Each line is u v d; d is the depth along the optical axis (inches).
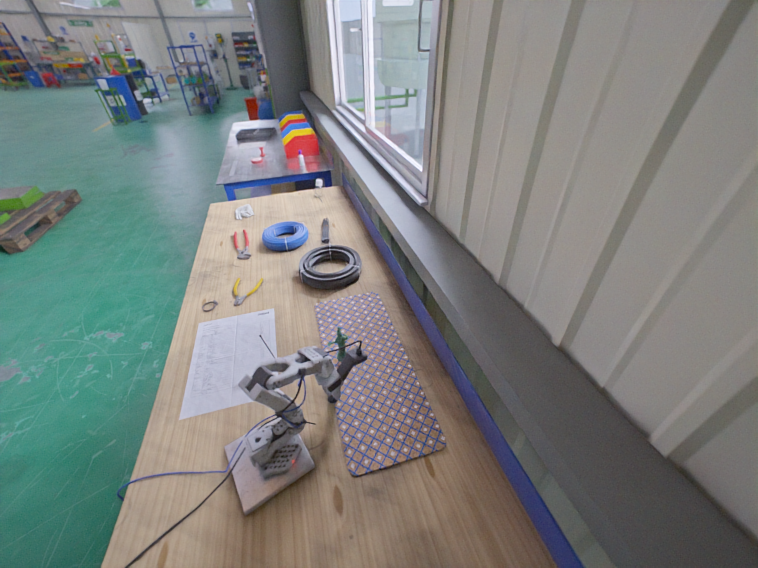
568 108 23.35
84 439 63.03
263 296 45.46
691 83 16.36
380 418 30.50
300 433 29.72
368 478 26.55
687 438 19.44
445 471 26.79
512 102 28.58
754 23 14.65
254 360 36.56
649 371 21.26
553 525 21.54
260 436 26.13
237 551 23.22
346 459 27.66
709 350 17.99
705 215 17.00
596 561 29.64
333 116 106.34
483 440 28.70
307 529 24.01
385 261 51.30
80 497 55.41
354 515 24.58
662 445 20.85
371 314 41.73
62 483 57.29
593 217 22.98
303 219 63.66
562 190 25.10
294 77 151.55
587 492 19.37
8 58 565.51
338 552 22.93
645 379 21.62
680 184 17.75
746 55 14.94
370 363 35.61
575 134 23.17
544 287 28.98
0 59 544.32
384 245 50.02
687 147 17.21
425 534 23.56
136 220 137.88
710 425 18.40
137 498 26.12
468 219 39.50
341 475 26.80
